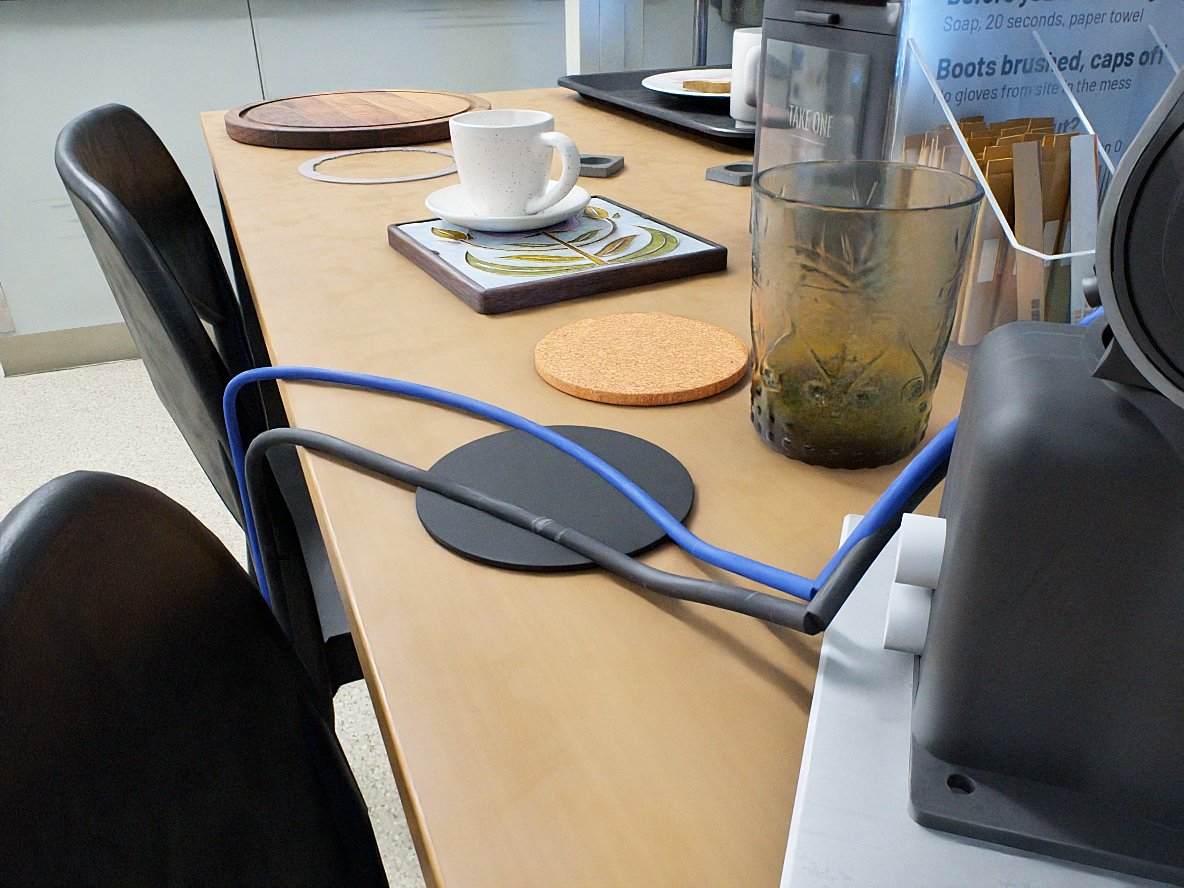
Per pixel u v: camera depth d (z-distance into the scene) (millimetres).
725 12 2469
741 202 726
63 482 249
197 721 288
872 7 476
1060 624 184
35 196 2165
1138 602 177
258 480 408
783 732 244
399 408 415
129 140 824
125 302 583
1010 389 181
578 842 215
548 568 305
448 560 313
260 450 397
